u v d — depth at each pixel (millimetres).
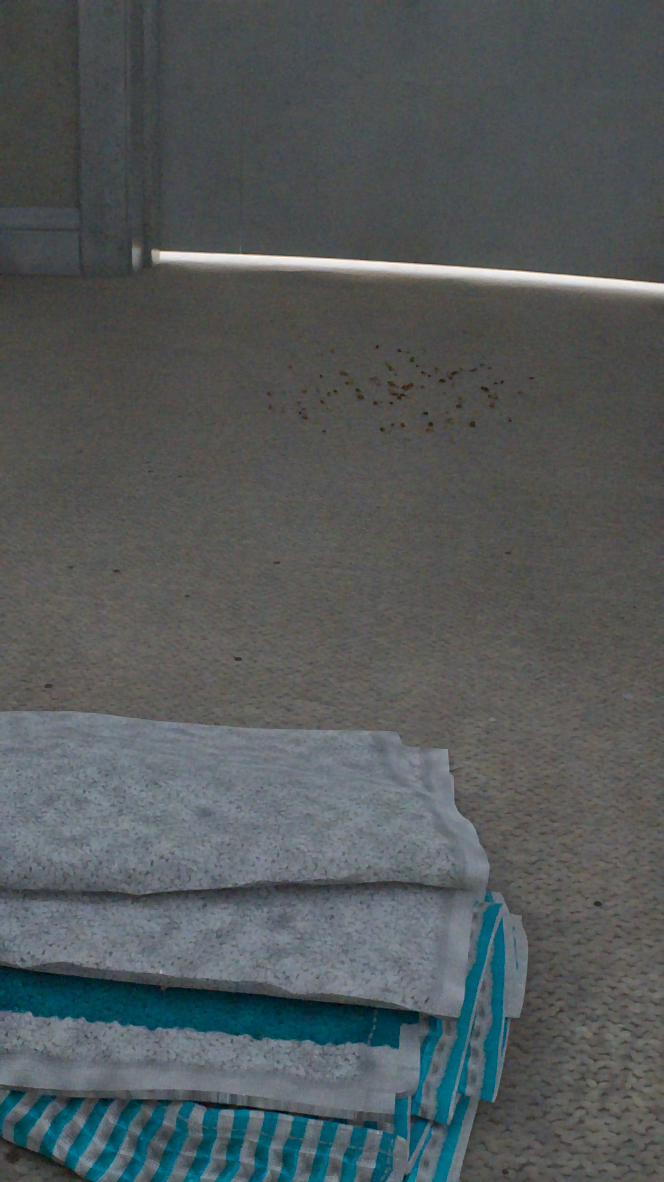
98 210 1461
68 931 360
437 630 653
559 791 520
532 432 965
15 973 360
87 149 1430
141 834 377
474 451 918
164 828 381
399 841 376
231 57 1454
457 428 968
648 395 1076
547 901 454
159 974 348
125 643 631
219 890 374
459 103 1437
